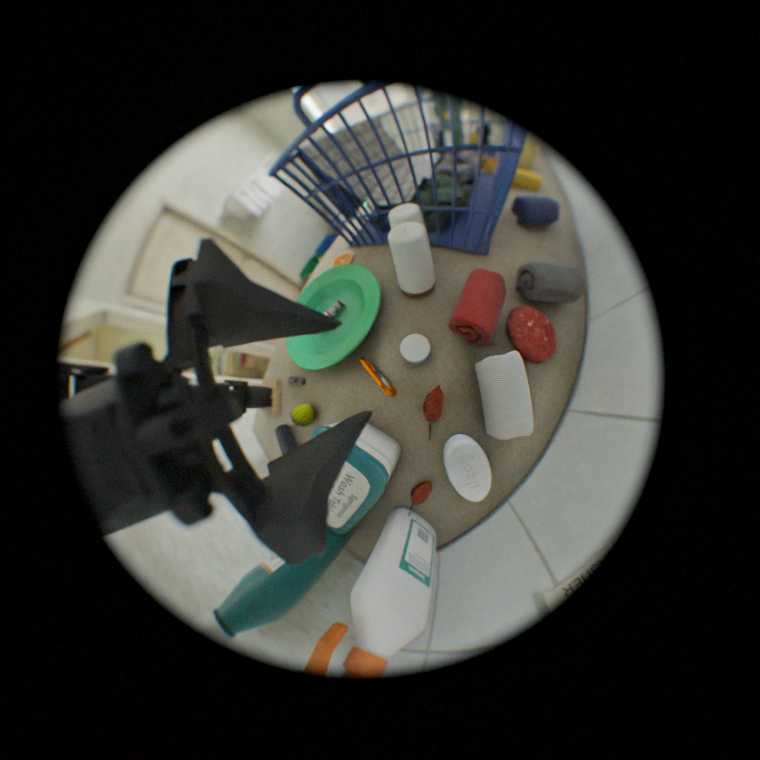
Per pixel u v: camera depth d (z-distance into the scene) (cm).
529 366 10.8
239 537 12.5
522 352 10.7
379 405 20.1
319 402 25.6
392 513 15.7
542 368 9.8
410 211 9.6
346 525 11.5
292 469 5.9
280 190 52.5
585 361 5.6
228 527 12.9
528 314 9.6
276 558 7.7
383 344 20.7
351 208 14.4
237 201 44.8
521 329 10.3
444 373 16.3
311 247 139.9
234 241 73.3
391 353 20.0
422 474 16.0
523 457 9.9
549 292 6.7
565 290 5.2
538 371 10.1
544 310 9.2
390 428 19.0
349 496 11.7
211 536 9.2
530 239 8.2
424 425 16.9
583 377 5.7
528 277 8.2
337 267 22.7
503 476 10.7
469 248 13.8
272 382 32.1
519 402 8.1
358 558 17.9
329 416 24.2
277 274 135.9
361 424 8.3
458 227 14.5
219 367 150.6
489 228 10.7
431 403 14.7
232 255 83.8
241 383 24.4
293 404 29.4
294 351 26.1
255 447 36.4
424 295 18.1
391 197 15.0
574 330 6.7
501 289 9.3
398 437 18.3
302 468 5.8
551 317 8.7
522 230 8.6
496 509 10.4
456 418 15.1
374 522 18.0
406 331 19.1
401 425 18.3
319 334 26.9
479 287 10.3
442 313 16.8
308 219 109.6
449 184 9.4
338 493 12.3
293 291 167.2
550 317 8.8
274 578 5.0
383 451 14.1
